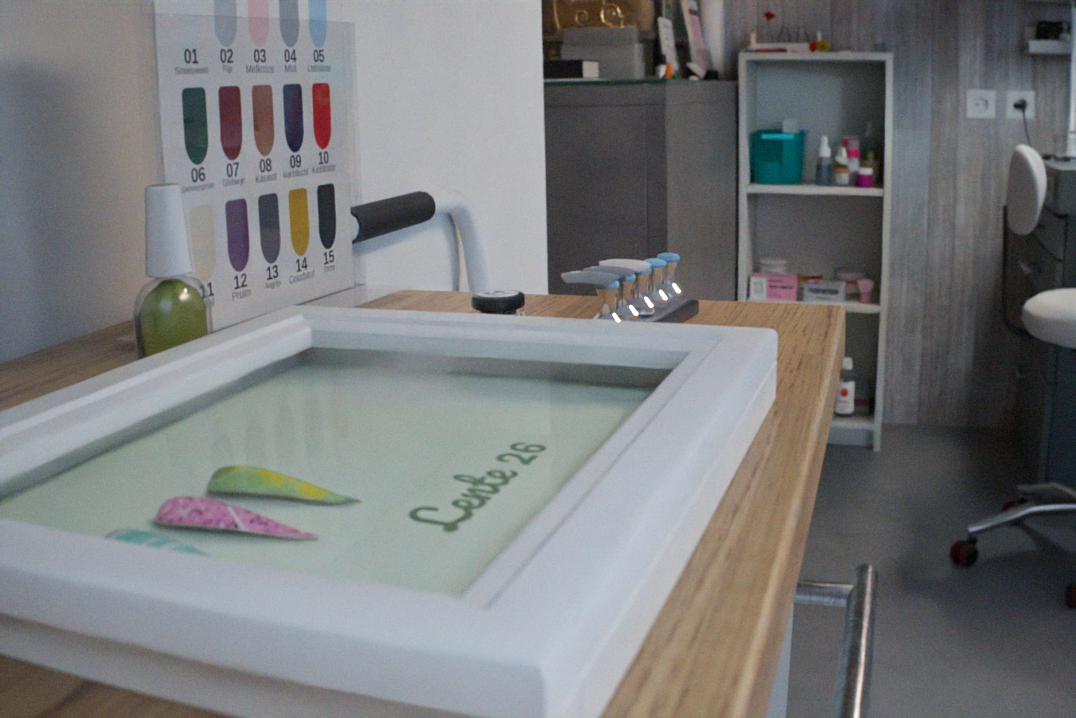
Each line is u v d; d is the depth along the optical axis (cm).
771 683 24.7
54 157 53.2
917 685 178.4
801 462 33.0
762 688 22.5
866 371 319.0
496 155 114.4
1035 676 177.7
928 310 311.1
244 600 18.9
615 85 203.7
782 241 318.3
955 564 224.2
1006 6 284.8
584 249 212.8
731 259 290.5
